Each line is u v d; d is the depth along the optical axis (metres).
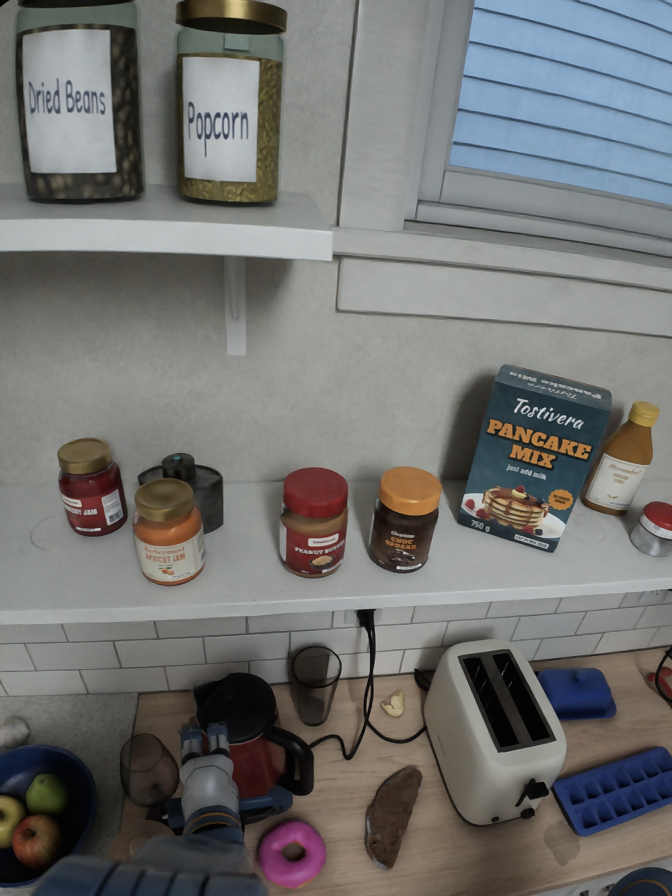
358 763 0.944
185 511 0.547
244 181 0.406
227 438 0.721
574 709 1.058
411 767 0.948
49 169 0.360
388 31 0.466
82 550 0.614
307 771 0.769
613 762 0.992
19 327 0.583
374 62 0.481
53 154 0.354
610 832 0.879
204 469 0.652
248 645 0.973
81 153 0.359
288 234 0.368
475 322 0.685
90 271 0.564
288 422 0.724
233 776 0.769
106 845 0.772
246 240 0.366
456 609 1.019
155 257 0.570
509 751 0.792
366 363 0.693
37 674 0.924
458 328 0.686
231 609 0.582
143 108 0.482
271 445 0.740
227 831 0.491
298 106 0.508
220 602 0.577
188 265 0.582
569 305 0.679
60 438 0.675
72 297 0.576
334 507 0.569
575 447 0.621
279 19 0.357
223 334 0.637
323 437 0.747
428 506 0.592
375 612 0.973
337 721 1.007
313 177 0.552
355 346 0.676
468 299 0.651
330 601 0.603
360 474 0.797
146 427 0.690
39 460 0.688
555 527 0.687
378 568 0.650
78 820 0.780
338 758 0.947
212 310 0.617
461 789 0.855
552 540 0.699
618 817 0.871
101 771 0.866
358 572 0.640
